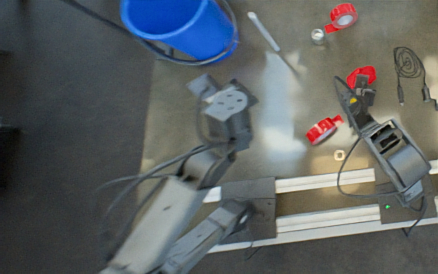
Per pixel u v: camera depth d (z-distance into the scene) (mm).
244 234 771
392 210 784
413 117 914
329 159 875
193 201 418
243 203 740
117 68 1768
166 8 893
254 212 779
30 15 1903
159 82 966
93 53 1804
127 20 743
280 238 810
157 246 389
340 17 940
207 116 426
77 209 1508
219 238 589
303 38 1011
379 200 784
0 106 1700
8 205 1520
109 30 1857
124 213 1498
